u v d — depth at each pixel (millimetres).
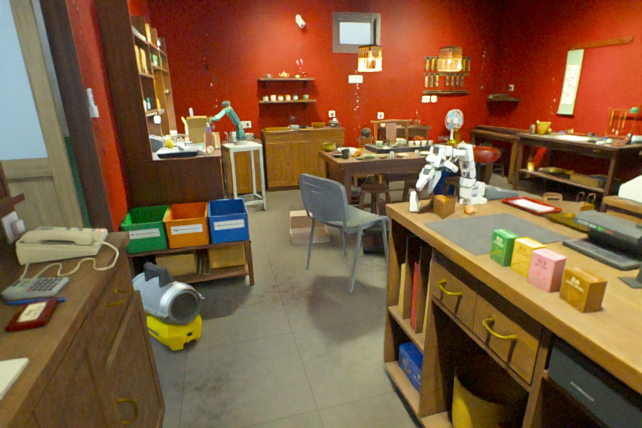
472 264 1040
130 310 1258
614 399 678
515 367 931
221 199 3006
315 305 2499
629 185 1095
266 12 4930
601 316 772
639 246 1000
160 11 4606
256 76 5145
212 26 4811
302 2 5008
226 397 1748
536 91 5358
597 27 4393
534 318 838
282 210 4512
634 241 944
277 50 5113
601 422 715
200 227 2545
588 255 1044
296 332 2221
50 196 2088
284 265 3085
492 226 1287
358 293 2636
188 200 2938
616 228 992
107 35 2456
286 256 3252
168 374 1898
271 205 4720
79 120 2071
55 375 700
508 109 5924
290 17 5027
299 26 5093
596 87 4490
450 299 1190
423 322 1499
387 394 1748
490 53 5976
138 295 1364
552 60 5042
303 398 1736
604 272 956
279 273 2950
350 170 3568
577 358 747
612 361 666
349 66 5443
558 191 5101
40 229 1179
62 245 1081
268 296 2620
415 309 1495
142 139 2710
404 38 5530
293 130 5138
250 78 5133
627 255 1012
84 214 2229
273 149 5146
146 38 3061
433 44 5677
